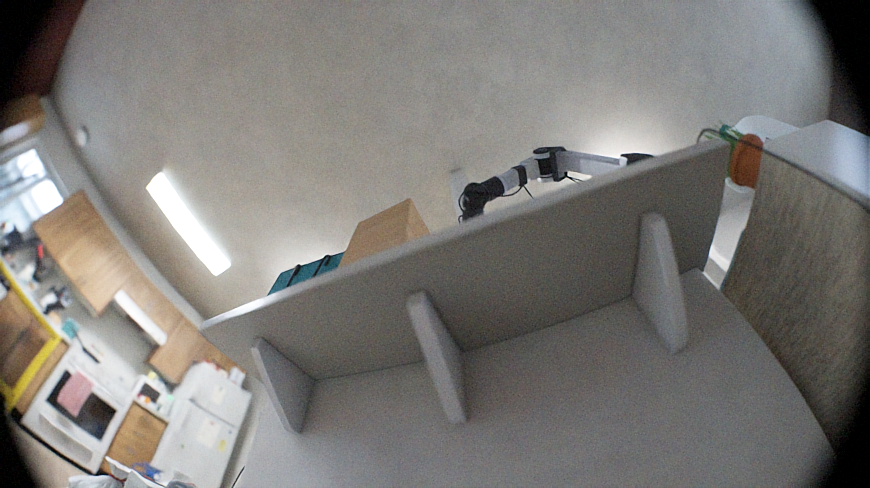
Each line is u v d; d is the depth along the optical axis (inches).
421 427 17.85
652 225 13.27
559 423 14.22
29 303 21.30
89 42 30.38
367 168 73.01
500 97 61.53
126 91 47.38
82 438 28.02
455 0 46.99
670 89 54.35
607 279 17.43
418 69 57.53
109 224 72.25
